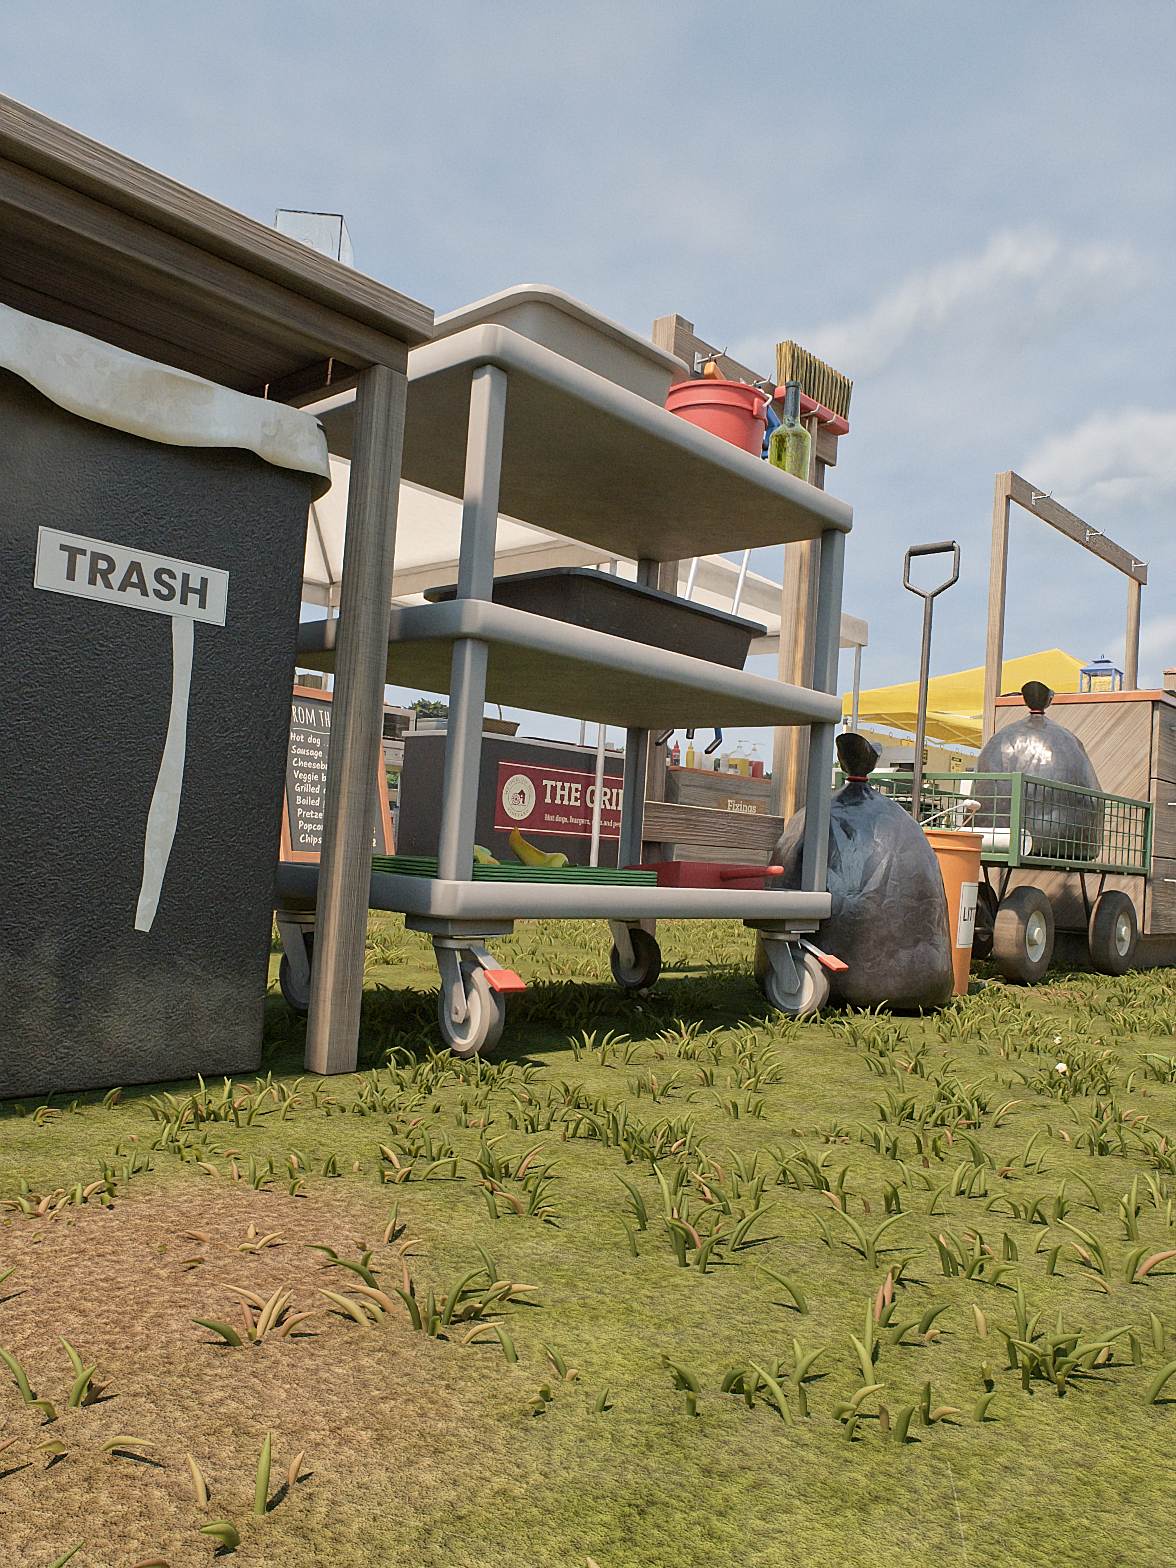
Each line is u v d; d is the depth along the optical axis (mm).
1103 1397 618
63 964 1132
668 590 2651
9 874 1093
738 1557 456
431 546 8212
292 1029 1589
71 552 1128
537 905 1509
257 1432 526
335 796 1327
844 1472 525
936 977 2155
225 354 1442
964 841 2558
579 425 1648
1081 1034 2073
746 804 8472
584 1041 1648
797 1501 498
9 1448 499
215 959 1252
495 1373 600
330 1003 1303
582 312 1602
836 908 2160
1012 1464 541
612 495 1964
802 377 2912
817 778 2054
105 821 1160
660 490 1919
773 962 2029
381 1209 850
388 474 1349
